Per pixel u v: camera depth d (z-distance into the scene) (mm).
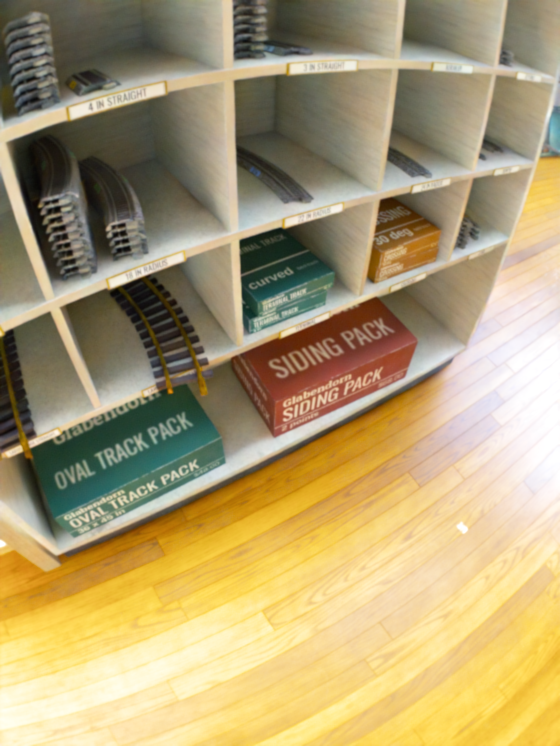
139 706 753
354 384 1096
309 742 712
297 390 999
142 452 926
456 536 1036
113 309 800
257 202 625
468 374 1379
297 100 712
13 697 712
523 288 1677
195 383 1197
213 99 455
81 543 910
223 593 954
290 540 1044
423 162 746
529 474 1143
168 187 659
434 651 843
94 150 664
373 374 1108
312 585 969
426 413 1284
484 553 999
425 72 703
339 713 758
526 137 805
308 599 946
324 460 1188
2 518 733
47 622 864
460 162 749
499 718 698
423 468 1168
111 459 912
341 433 1242
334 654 856
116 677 796
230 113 450
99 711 731
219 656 851
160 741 698
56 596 913
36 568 954
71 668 795
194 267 779
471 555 999
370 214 691
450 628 878
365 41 509
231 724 740
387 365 1112
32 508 844
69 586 935
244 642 876
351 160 670
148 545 1024
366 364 1056
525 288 1678
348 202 639
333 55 473
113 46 546
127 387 687
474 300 1190
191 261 782
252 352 1069
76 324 775
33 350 734
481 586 941
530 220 2061
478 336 1490
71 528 872
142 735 703
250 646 870
